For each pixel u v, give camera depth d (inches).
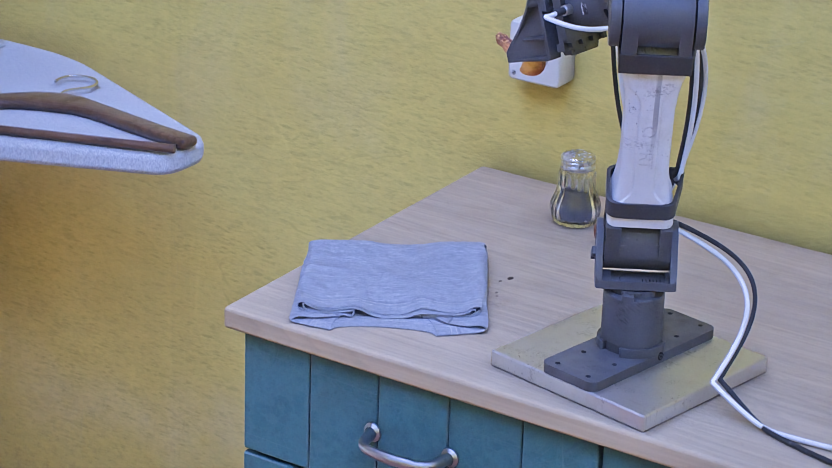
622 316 90.52
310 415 96.71
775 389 91.26
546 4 98.56
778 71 104.04
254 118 121.48
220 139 123.17
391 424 94.42
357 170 118.72
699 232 91.71
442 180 115.96
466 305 96.66
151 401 131.52
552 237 105.18
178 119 124.39
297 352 96.10
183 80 123.42
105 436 134.38
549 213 107.92
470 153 114.55
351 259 101.02
